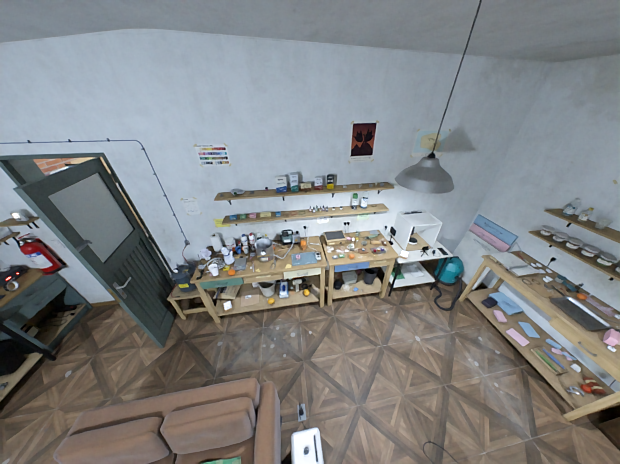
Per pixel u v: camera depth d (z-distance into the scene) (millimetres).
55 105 1590
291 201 2424
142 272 2171
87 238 1599
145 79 1598
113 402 1910
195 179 2088
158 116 1743
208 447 1320
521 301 2586
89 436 1177
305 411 1862
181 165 1991
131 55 1511
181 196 2160
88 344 2358
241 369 2148
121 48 1482
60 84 1530
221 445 1323
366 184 2430
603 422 1730
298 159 2159
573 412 1762
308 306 2803
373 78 1866
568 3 906
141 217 2214
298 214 2399
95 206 1719
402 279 2944
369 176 2421
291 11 1090
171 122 1783
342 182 2402
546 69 2092
